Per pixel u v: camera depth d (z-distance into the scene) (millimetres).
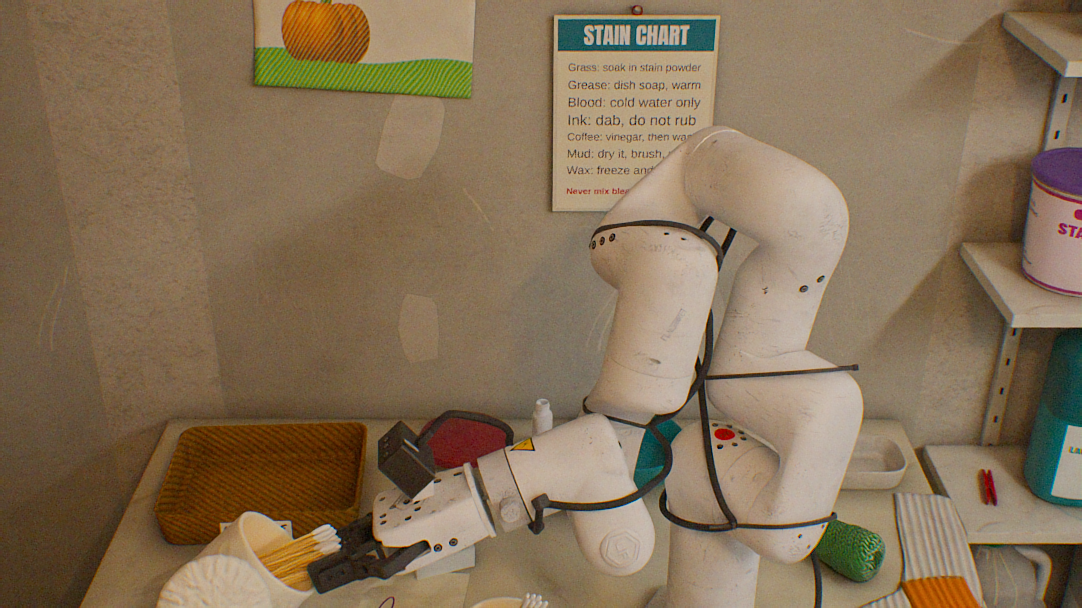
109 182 1637
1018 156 1616
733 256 1688
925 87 1572
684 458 1203
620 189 1630
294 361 1771
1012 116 1590
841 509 1620
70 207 1655
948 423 1818
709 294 1085
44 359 1770
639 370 1093
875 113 1589
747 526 1140
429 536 1102
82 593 1981
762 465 1159
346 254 1688
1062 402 1622
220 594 1050
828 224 1075
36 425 1825
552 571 1511
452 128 1600
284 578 1124
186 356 1766
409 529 1099
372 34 1540
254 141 1610
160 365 1773
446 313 1732
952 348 1757
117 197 1647
